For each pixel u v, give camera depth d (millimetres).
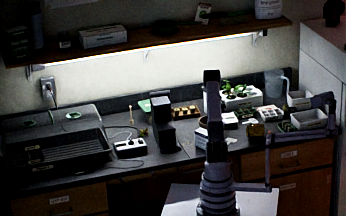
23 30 3716
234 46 4354
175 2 4118
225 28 4071
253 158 3966
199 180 4601
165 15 4132
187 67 4314
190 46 4263
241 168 3969
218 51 4334
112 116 4238
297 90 4475
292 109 4174
